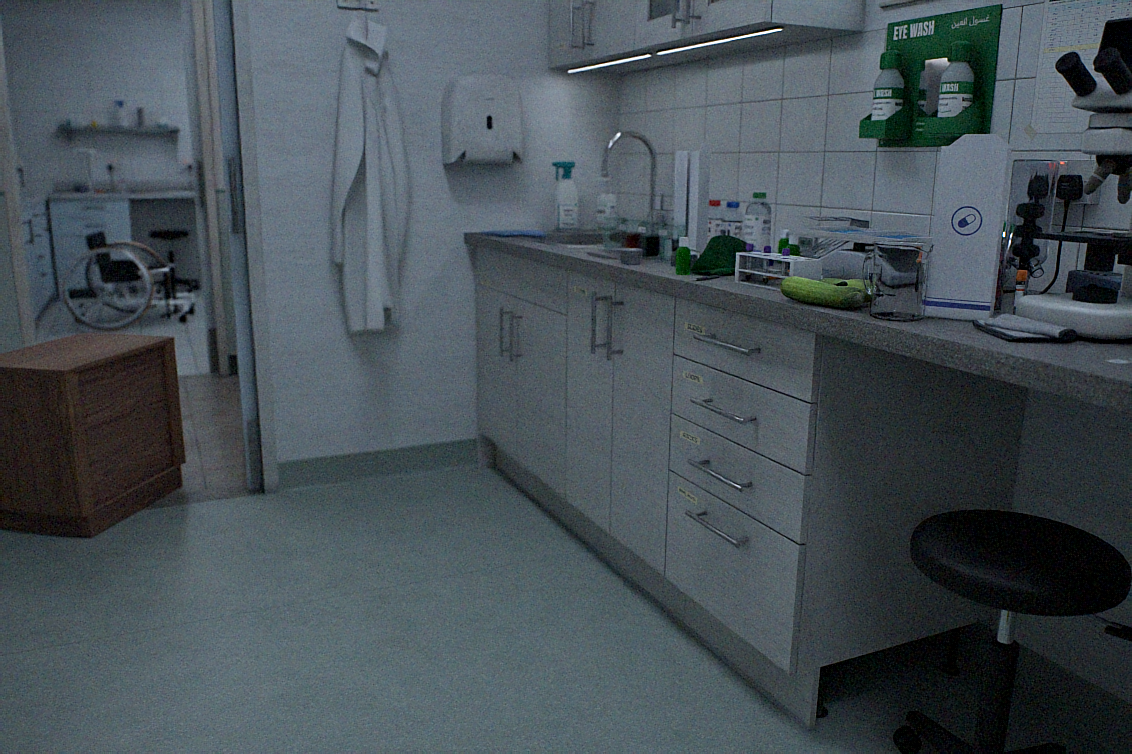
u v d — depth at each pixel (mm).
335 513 3068
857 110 2345
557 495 3019
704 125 2986
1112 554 1439
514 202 3397
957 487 1927
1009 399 1937
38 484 2788
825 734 1890
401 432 3406
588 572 2645
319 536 2877
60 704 1956
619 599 2481
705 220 2468
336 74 3032
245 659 2155
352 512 3079
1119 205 1728
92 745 1820
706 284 1938
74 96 7898
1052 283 1814
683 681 2086
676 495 2184
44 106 7818
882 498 1837
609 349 2348
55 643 2207
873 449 1796
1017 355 1234
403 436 3413
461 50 3190
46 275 7070
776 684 1989
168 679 2063
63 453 2743
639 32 2704
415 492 3274
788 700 1953
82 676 2067
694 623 2286
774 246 2712
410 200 3231
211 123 4705
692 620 2294
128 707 1952
